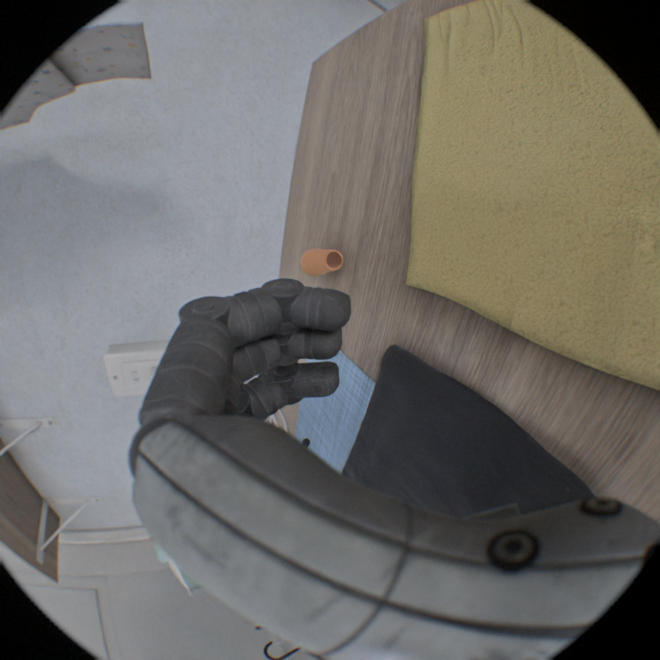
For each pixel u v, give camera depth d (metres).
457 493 0.136
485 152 0.108
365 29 0.158
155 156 0.244
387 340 0.202
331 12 0.216
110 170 0.223
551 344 0.095
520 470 0.101
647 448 0.052
